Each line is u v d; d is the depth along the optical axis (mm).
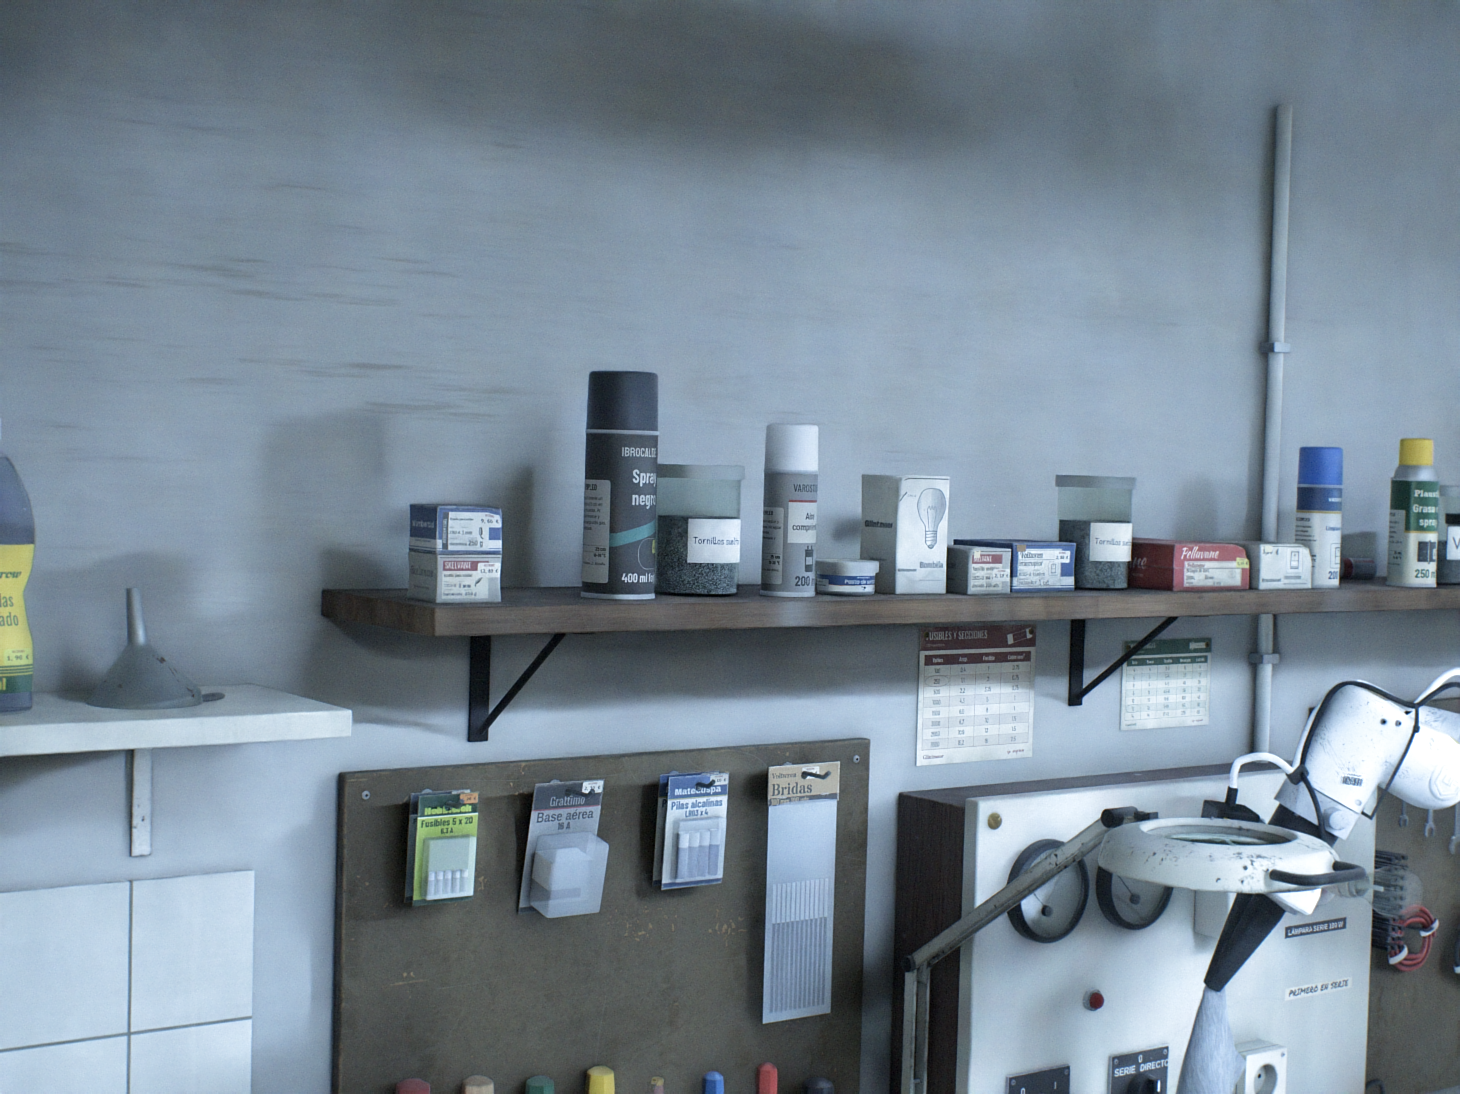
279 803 1830
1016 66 2289
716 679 2094
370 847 1865
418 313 1886
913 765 2248
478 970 1934
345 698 1862
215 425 1781
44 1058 1712
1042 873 1986
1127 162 2393
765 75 2095
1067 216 2343
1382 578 2632
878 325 2193
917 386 2228
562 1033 1989
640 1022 2040
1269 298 2544
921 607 1956
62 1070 1721
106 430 1726
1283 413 2568
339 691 1858
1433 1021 2773
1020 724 2333
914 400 2226
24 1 1672
